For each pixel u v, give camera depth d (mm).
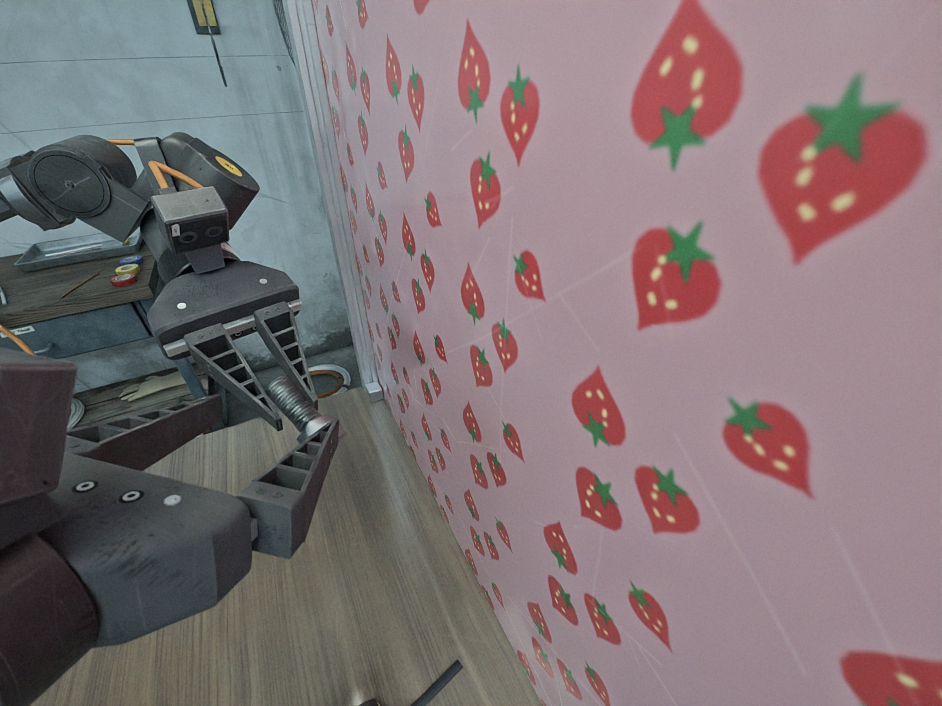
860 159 85
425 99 267
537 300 215
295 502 181
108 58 1346
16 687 109
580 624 281
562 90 157
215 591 158
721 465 140
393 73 304
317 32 477
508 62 181
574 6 140
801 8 86
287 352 323
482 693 430
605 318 172
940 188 76
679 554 171
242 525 166
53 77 1306
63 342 1229
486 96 204
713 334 129
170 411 245
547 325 214
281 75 1605
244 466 675
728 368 127
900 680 105
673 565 177
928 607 95
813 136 91
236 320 328
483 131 216
